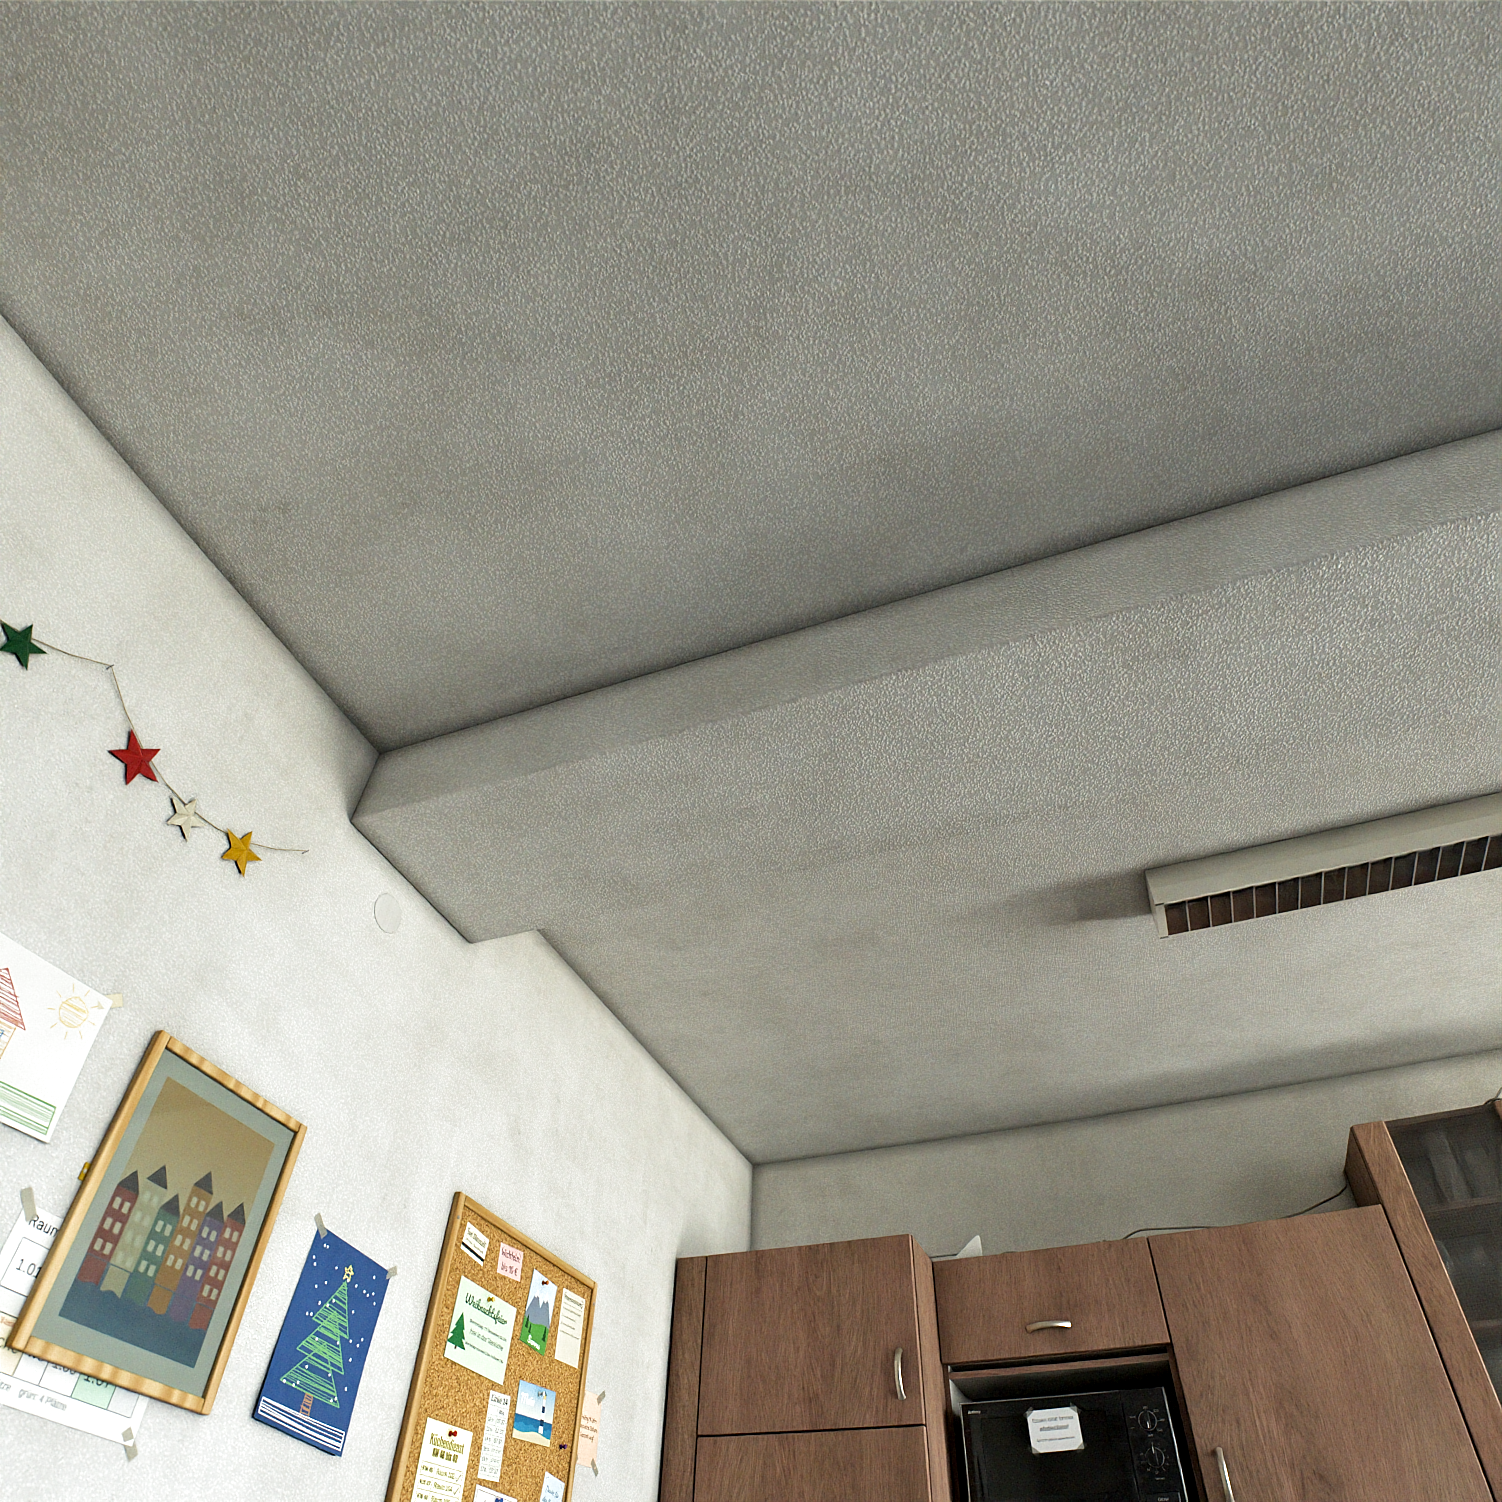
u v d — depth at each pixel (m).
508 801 1.875
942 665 1.612
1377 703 1.639
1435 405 1.470
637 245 1.355
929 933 2.469
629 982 2.667
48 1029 1.250
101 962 1.350
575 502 1.644
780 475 1.599
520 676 1.916
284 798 1.779
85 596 1.472
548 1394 2.028
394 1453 1.607
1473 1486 1.947
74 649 1.432
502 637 1.850
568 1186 2.339
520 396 1.516
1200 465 1.560
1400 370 1.435
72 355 1.477
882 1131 3.267
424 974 2.035
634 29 1.173
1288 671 1.597
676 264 1.372
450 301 1.415
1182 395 1.480
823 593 1.759
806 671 1.716
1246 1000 2.655
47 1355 1.120
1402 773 2.030
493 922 2.153
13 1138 1.170
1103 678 1.620
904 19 1.158
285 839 1.756
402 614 1.818
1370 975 2.560
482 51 1.192
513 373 1.490
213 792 1.623
